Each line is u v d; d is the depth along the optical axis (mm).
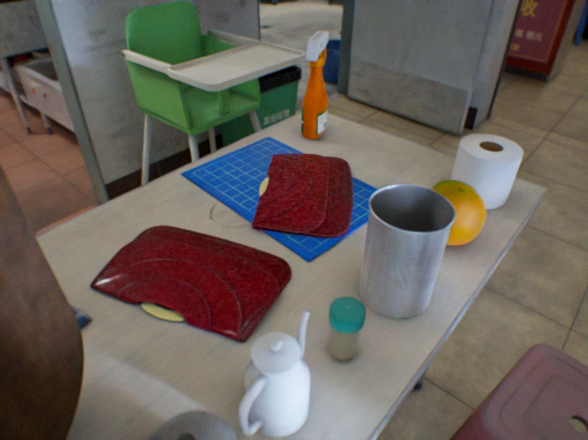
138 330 546
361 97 3005
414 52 2569
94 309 574
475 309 1501
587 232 1855
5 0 2233
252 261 639
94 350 521
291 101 2077
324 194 766
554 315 1477
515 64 3525
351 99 3091
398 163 898
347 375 496
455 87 2475
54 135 2613
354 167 884
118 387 481
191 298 570
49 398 399
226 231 712
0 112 2911
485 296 1551
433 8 2370
